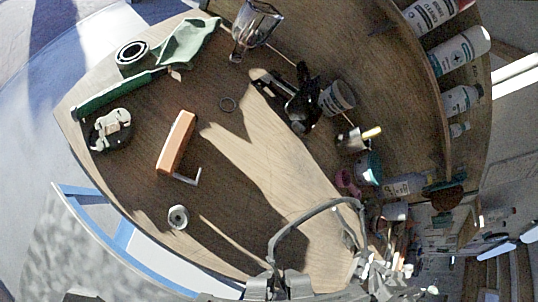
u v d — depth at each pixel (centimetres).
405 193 35.5
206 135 24.3
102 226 52.0
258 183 26.6
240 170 25.6
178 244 17.7
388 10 11.3
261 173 27.3
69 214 9.0
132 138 17.8
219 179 23.6
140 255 44.2
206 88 26.1
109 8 60.8
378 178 37.1
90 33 50.7
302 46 33.8
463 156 21.4
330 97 35.2
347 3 18.3
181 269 52.6
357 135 32.7
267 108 31.5
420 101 25.1
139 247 45.5
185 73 24.6
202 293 9.0
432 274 154.2
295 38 32.6
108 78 15.7
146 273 16.3
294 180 30.2
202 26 27.9
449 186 28.2
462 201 32.1
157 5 104.0
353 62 30.4
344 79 36.0
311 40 31.2
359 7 17.7
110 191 14.0
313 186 32.2
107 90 13.9
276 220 26.3
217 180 23.4
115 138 14.6
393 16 11.5
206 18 30.5
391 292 8.0
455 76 12.4
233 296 58.9
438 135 26.5
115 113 15.0
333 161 37.4
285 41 34.6
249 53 33.6
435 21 6.8
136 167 17.4
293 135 32.9
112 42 71.0
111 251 13.0
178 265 52.7
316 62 36.1
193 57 23.9
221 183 23.6
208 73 27.0
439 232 65.2
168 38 22.3
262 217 25.3
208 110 25.4
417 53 13.3
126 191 15.7
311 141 35.1
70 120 10.2
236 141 26.6
